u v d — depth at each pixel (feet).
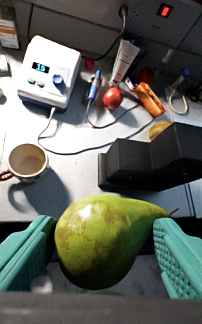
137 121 1.920
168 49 2.079
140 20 1.731
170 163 1.097
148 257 1.810
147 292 1.683
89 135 1.674
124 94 2.014
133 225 0.301
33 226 0.286
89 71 1.985
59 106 1.555
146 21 1.742
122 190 1.567
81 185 1.473
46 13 1.675
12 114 1.521
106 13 1.661
